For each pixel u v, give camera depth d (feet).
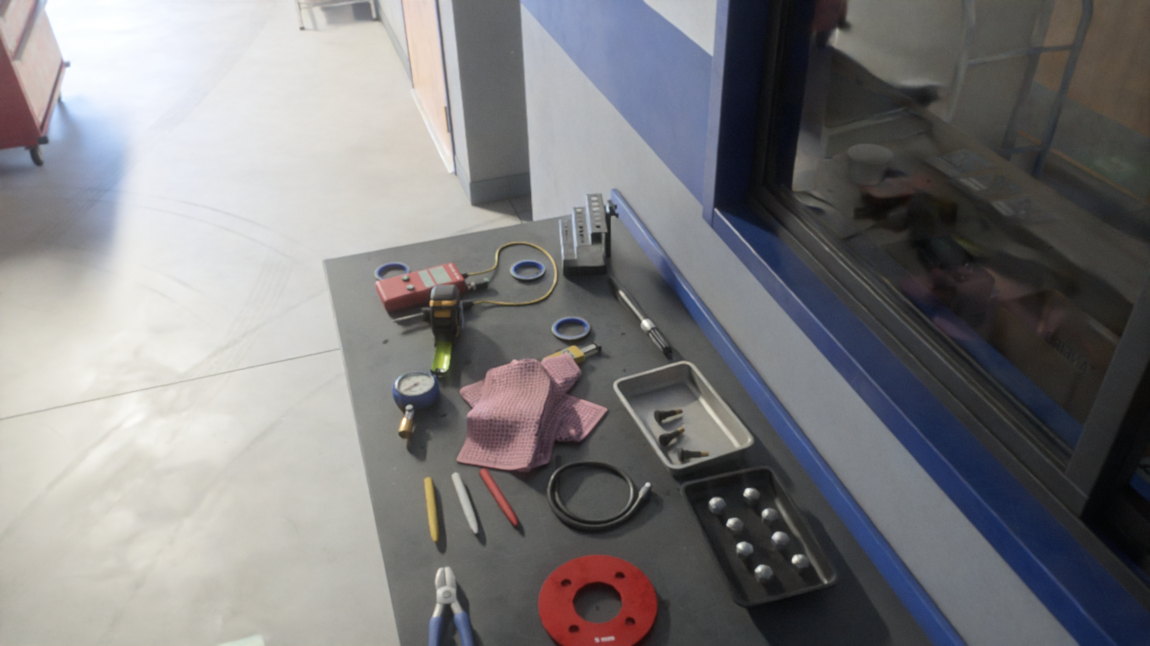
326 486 8.257
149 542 7.800
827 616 3.671
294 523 7.923
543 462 4.344
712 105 4.454
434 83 13.060
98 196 12.673
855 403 3.824
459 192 12.528
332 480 8.314
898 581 3.702
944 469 3.259
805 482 4.243
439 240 6.011
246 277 10.987
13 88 12.536
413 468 4.375
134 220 12.128
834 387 3.964
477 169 11.973
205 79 15.937
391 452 4.464
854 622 3.647
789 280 4.153
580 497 4.203
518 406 4.528
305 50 16.943
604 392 4.776
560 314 5.329
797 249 4.298
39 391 9.408
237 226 11.944
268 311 10.422
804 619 3.662
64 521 8.012
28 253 11.533
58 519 8.032
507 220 11.903
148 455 8.630
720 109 4.381
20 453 8.697
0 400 9.311
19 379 9.569
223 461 8.541
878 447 3.723
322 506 8.069
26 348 9.985
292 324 10.214
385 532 4.068
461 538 4.030
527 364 4.752
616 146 6.076
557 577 3.812
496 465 4.364
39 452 8.701
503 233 6.061
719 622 3.660
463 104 11.412
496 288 5.556
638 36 5.300
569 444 4.477
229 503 8.126
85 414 9.110
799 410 4.325
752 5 4.120
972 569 3.291
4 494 8.285
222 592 7.372
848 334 3.828
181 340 10.031
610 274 5.646
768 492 4.156
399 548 3.995
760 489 4.171
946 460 3.246
